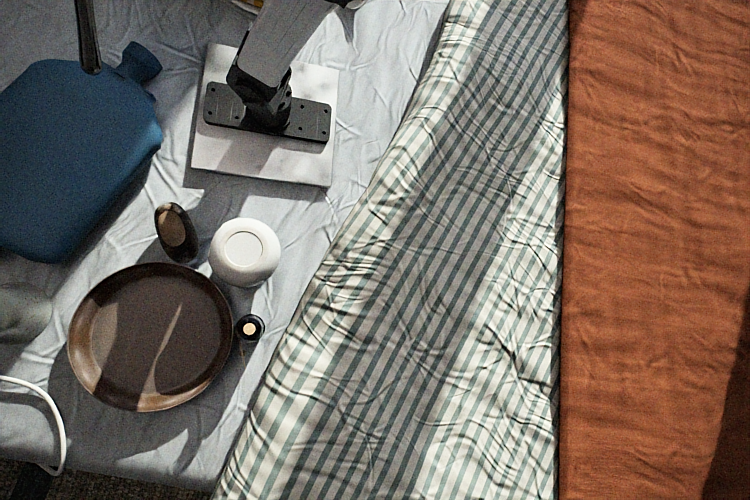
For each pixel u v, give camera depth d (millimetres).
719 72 912
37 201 520
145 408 543
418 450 594
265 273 556
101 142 552
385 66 755
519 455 640
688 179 831
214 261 536
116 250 585
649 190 796
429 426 609
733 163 876
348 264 588
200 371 586
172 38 652
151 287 585
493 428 639
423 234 644
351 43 743
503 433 641
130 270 565
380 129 732
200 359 589
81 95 554
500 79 722
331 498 535
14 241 507
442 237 659
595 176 762
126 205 598
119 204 596
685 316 767
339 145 706
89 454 541
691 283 787
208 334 597
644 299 749
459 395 632
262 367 616
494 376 654
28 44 592
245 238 547
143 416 562
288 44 451
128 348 565
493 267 684
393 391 599
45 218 520
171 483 570
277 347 590
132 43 588
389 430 584
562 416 662
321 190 685
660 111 839
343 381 569
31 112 535
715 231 822
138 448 555
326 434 544
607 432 682
